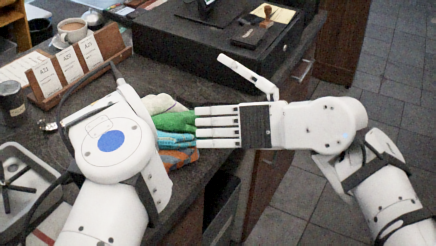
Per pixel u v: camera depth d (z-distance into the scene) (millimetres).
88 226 317
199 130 696
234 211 1265
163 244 735
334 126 508
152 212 374
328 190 1762
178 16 1164
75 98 986
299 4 1252
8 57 2544
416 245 356
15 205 662
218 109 689
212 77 1046
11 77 1058
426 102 2330
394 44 3062
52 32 2834
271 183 1513
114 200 340
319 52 2571
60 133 448
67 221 333
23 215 602
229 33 1069
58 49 1215
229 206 1183
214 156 801
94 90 1018
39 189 703
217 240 1194
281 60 1096
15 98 849
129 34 1305
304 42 1242
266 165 1330
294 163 1946
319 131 521
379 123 2187
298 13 1218
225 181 1276
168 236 745
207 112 697
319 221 1598
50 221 627
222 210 1126
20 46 2742
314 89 2542
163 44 1106
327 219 1604
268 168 1374
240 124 651
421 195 1652
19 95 858
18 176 689
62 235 318
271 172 1445
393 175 447
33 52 1187
